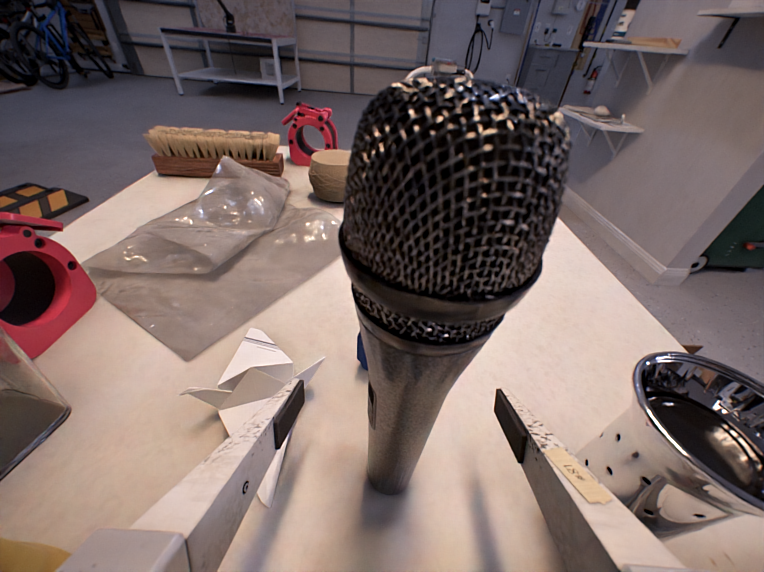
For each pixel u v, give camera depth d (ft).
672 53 5.230
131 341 0.736
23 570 0.283
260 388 0.580
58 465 0.531
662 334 0.888
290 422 0.429
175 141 1.377
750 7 3.846
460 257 0.171
